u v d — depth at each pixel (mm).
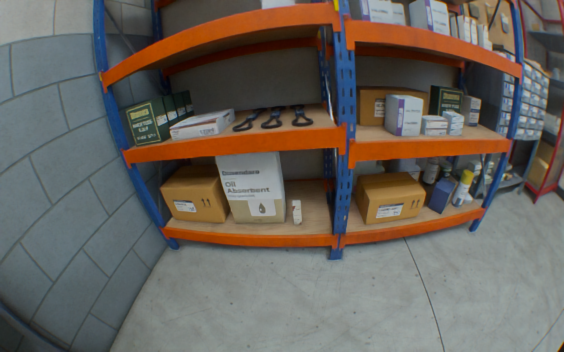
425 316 416
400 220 704
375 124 665
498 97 479
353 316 524
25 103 190
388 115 580
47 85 270
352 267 733
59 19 214
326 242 726
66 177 391
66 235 351
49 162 316
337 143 528
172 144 588
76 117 432
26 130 210
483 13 433
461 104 553
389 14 361
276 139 543
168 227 839
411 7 382
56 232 309
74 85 397
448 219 620
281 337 493
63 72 328
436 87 563
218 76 933
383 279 637
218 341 476
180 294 663
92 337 262
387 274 653
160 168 892
